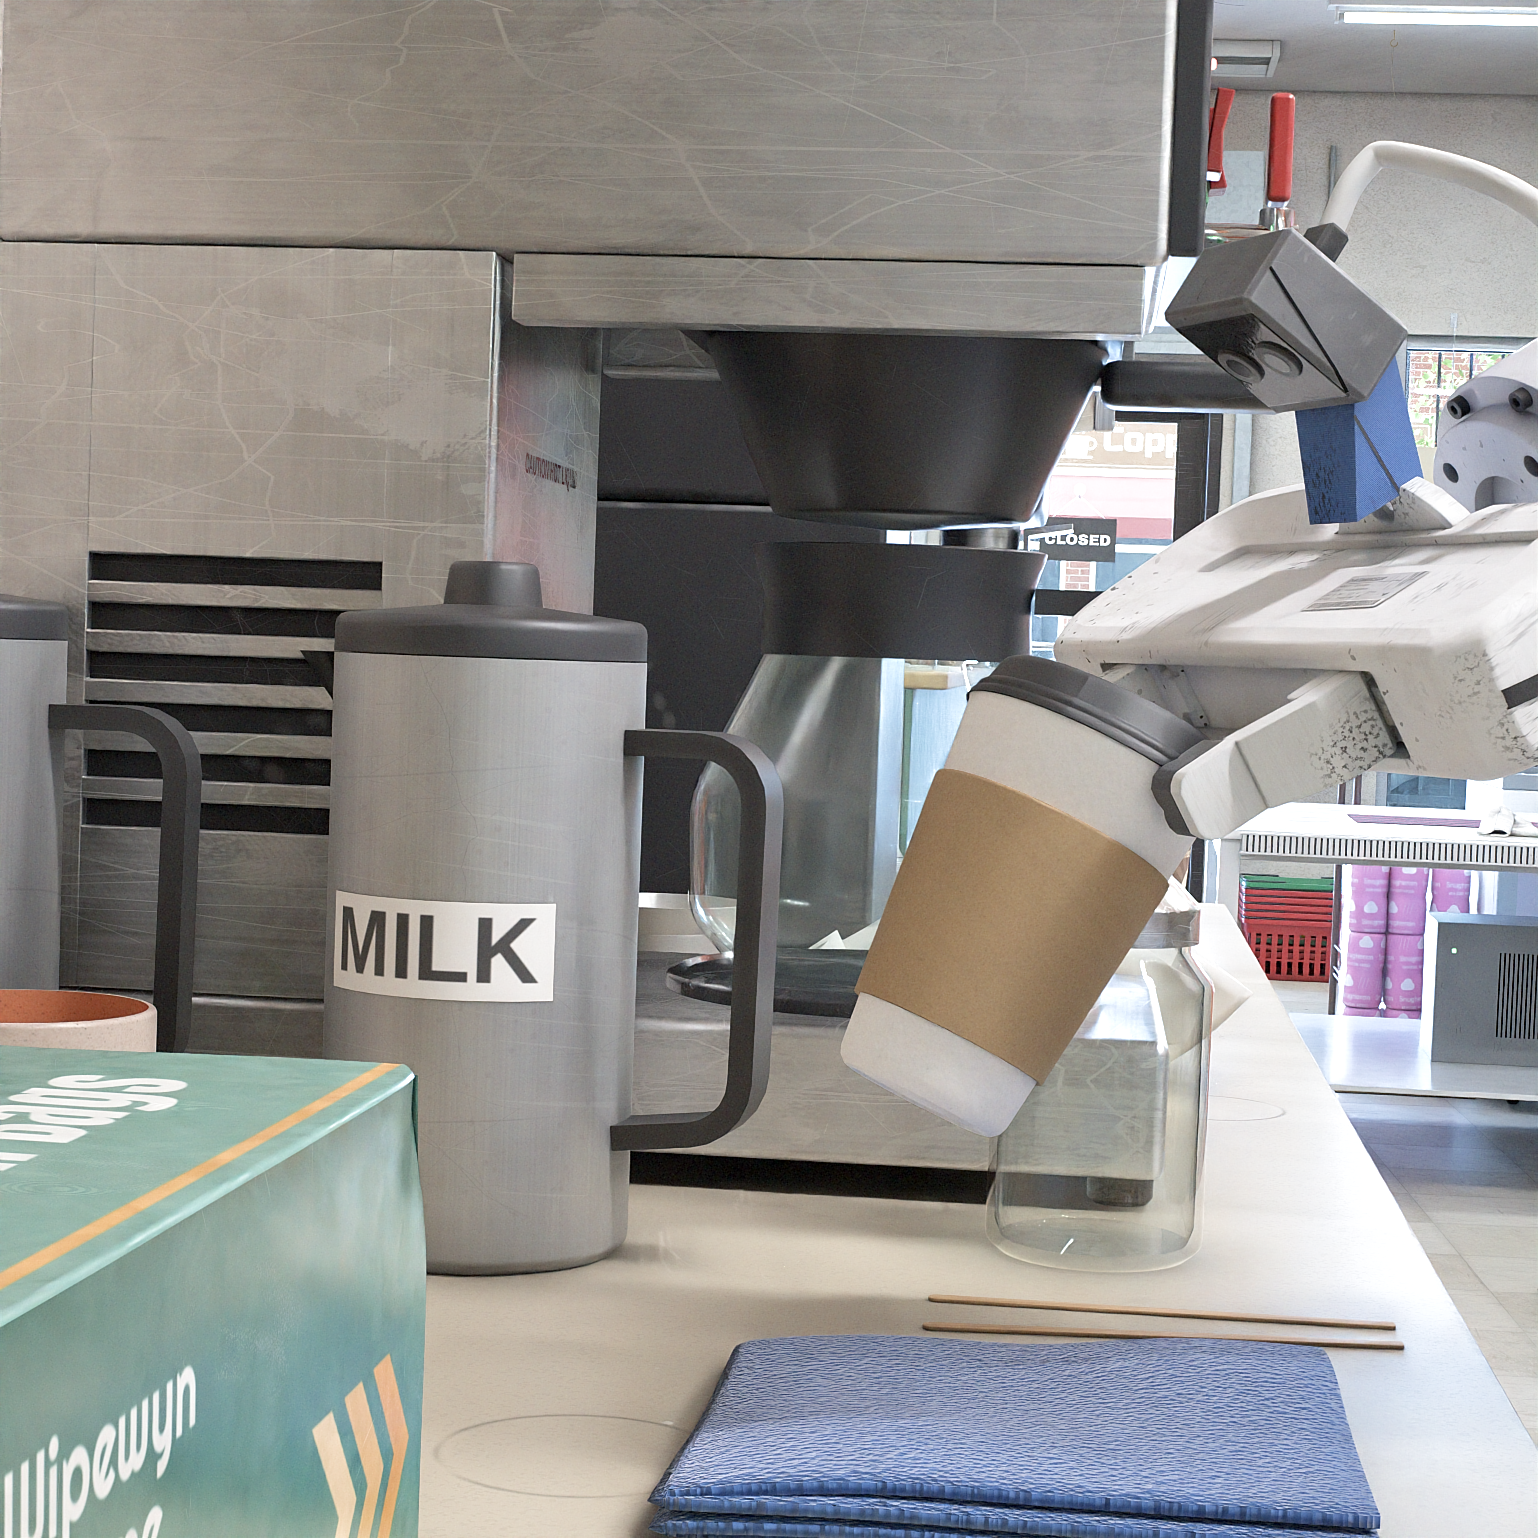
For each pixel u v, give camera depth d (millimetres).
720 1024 1013
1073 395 1071
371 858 867
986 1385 712
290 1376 319
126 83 1022
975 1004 647
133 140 1022
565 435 1148
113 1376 262
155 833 1032
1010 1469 624
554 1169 869
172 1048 933
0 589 1035
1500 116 9941
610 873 879
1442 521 685
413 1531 384
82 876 1035
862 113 993
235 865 1029
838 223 995
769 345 1050
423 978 859
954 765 669
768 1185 1029
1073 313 990
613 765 878
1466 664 603
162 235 1023
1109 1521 604
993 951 647
